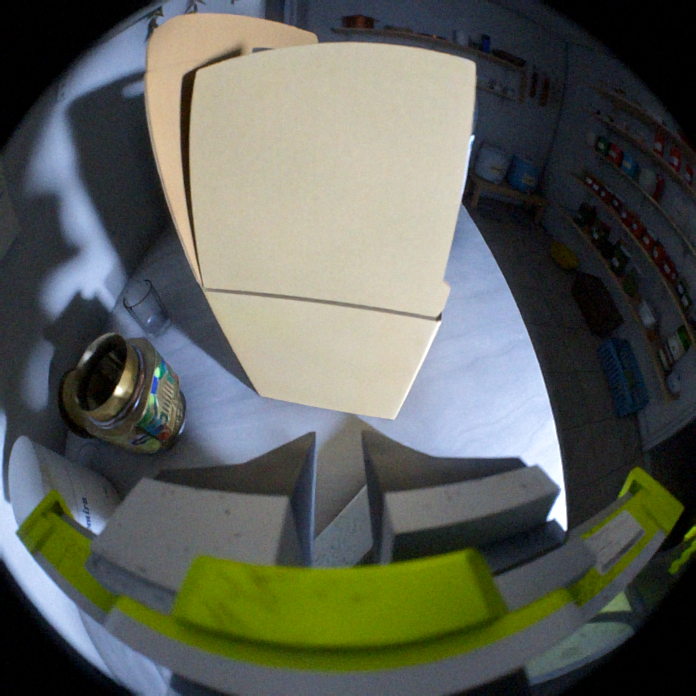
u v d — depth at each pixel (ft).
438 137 0.222
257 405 0.827
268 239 0.360
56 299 0.635
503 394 0.859
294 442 0.309
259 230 0.349
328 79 0.183
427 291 0.386
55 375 0.650
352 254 0.362
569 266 5.621
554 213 6.384
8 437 0.292
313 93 0.198
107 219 0.875
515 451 0.750
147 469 0.682
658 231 2.308
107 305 1.013
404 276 0.374
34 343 0.514
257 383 0.758
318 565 0.544
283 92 0.196
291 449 0.280
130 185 0.967
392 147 0.242
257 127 0.233
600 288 4.899
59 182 0.432
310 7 2.171
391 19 2.621
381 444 0.289
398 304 0.413
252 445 0.760
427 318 0.426
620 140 2.189
